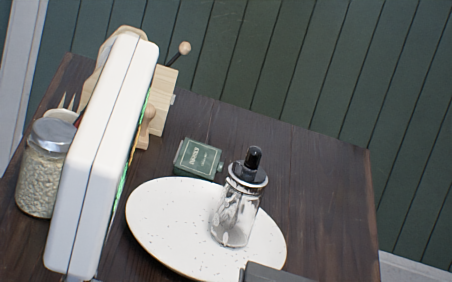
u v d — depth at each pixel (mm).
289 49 3148
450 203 3315
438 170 3271
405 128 3223
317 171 2015
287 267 1714
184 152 1886
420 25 3086
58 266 893
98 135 892
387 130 3230
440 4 3055
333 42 3128
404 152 3256
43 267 1528
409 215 3343
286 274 1456
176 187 1788
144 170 1832
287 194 1909
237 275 1641
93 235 878
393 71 3151
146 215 1704
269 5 3097
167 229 1688
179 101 2086
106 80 979
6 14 3293
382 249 3402
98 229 876
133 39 1071
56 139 1578
